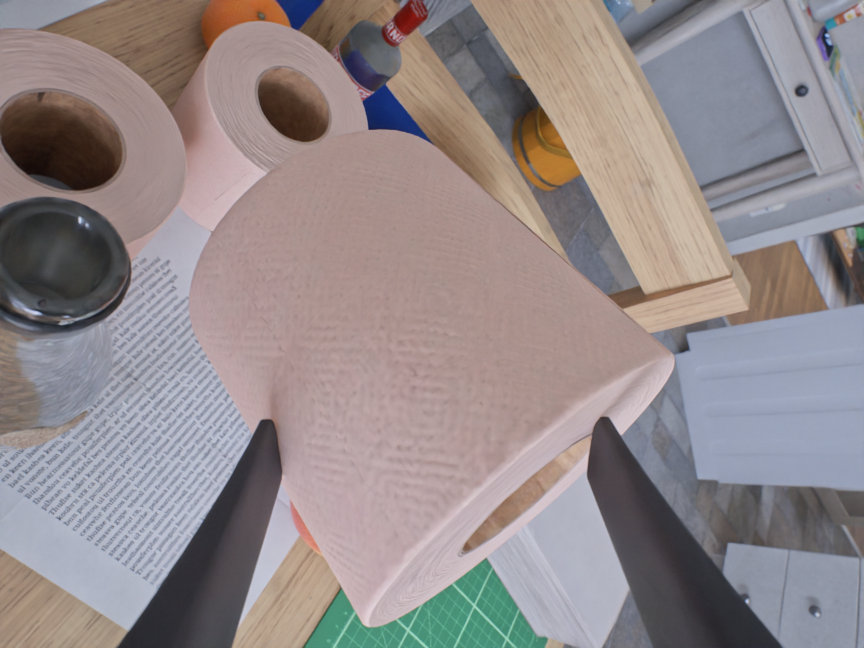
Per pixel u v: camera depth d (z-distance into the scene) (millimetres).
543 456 120
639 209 472
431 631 436
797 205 2158
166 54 390
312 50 348
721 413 2200
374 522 113
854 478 1869
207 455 356
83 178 317
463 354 114
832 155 1739
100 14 367
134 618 314
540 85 452
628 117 434
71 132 282
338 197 140
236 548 102
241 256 143
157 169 272
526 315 120
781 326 2040
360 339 122
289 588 374
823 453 1939
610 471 121
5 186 231
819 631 1722
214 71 302
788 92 1689
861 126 1718
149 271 355
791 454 2013
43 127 276
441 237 133
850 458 1878
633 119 432
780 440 2041
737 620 82
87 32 359
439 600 446
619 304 531
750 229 2314
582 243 2055
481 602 473
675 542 96
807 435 1974
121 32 373
